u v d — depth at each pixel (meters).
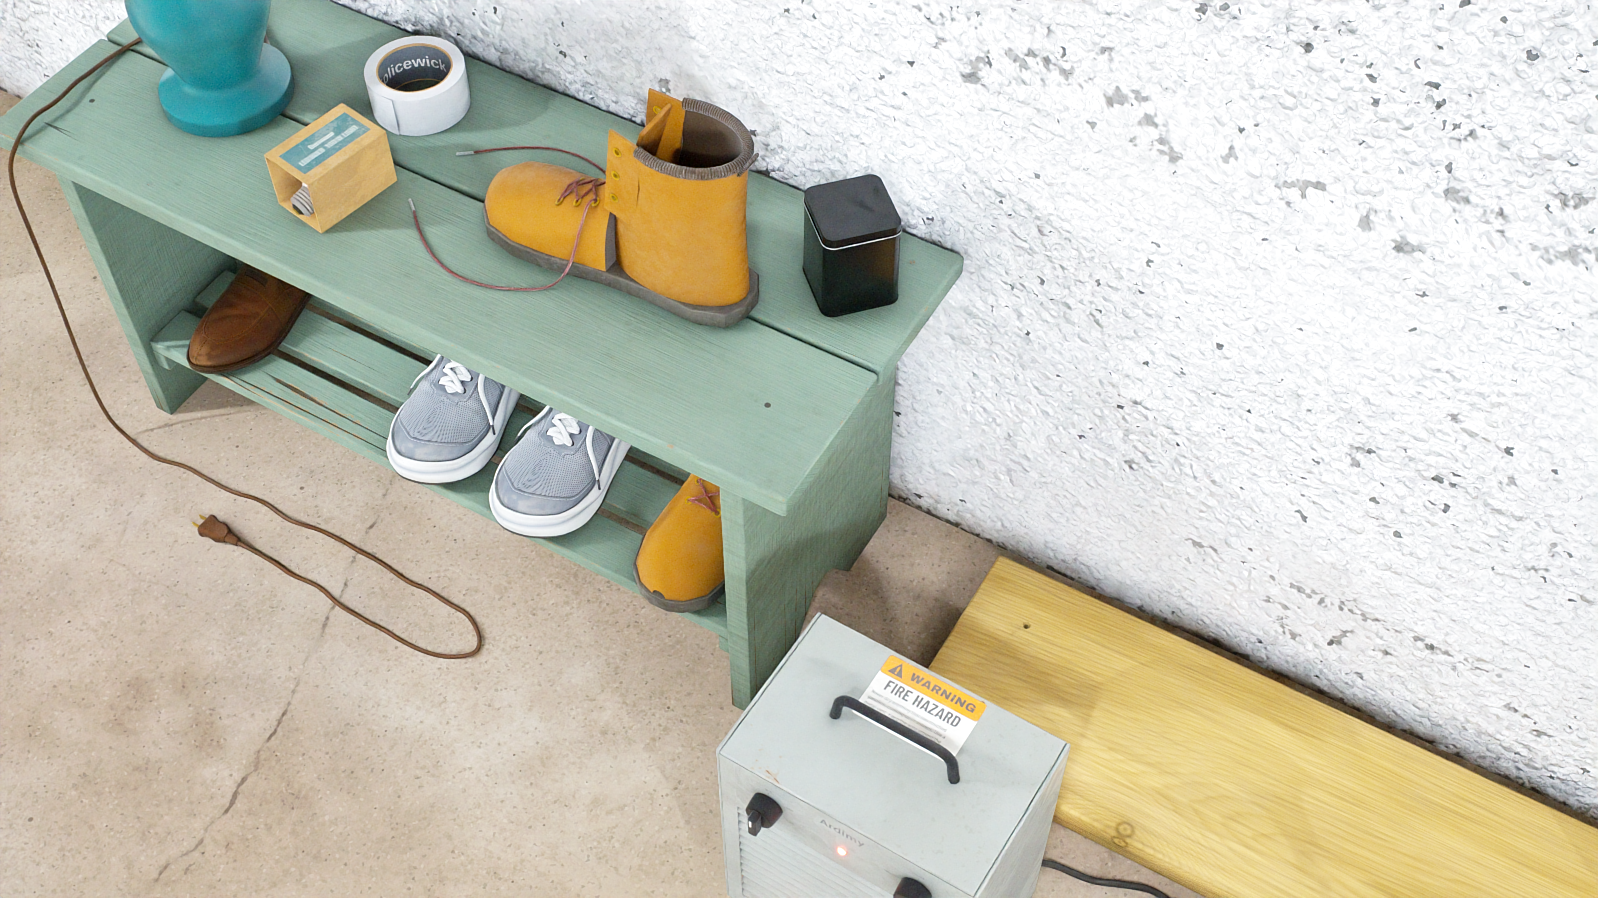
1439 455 1.623
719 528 1.871
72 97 1.898
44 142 1.854
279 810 1.877
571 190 1.703
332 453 2.172
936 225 1.764
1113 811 1.839
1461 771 1.867
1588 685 1.736
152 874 1.831
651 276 1.675
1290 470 1.744
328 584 2.054
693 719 1.947
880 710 1.577
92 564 2.070
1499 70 1.328
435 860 1.843
